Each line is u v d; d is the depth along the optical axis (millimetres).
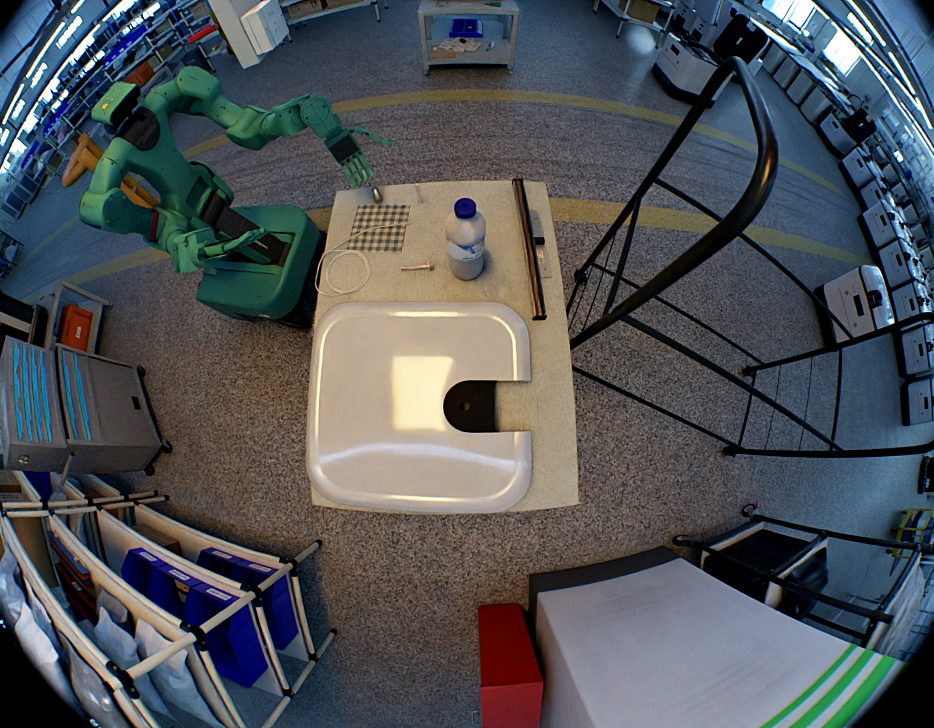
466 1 1515
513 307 855
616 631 628
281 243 1148
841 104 1970
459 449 685
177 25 2791
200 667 261
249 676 398
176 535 850
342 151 754
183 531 863
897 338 1390
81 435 630
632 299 553
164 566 556
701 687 258
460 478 671
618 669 447
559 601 887
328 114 636
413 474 672
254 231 526
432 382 725
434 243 907
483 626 909
